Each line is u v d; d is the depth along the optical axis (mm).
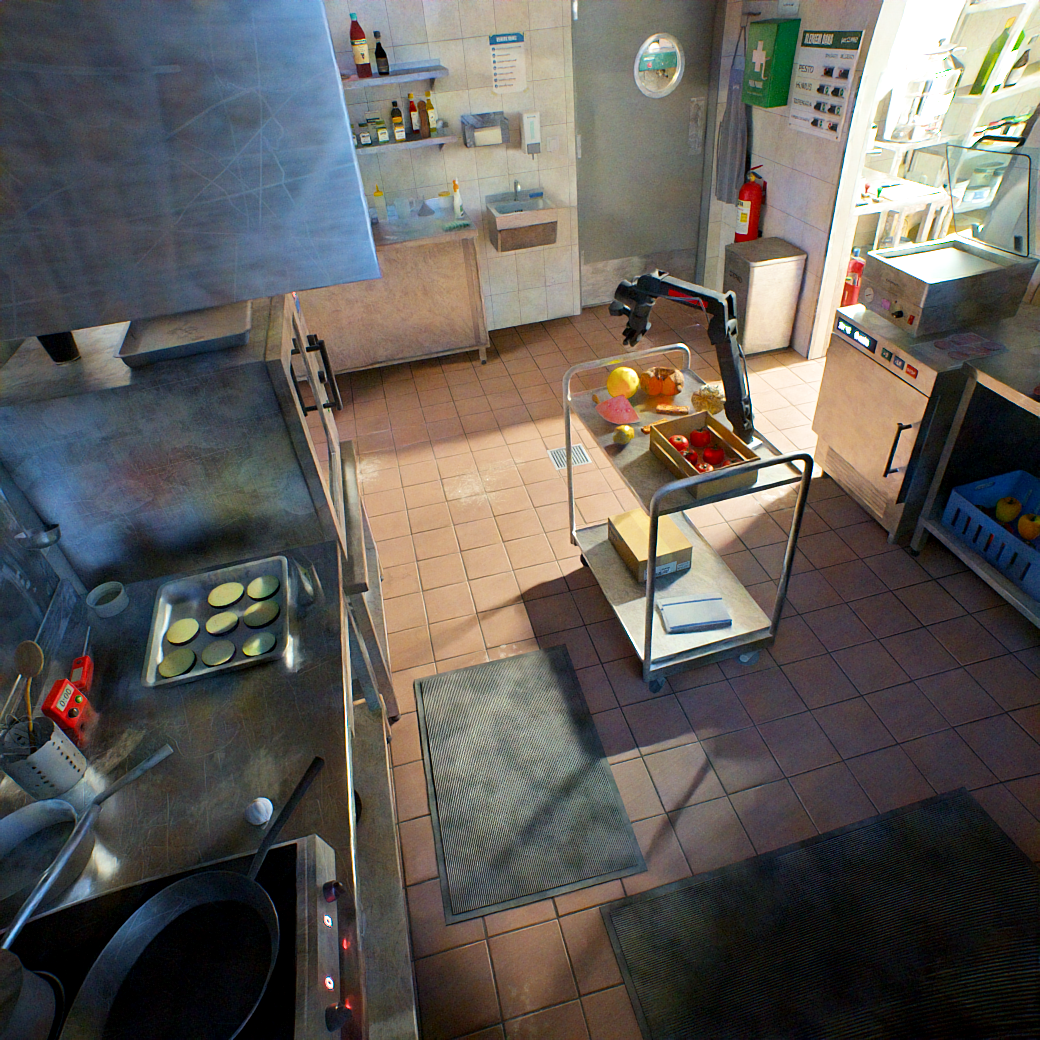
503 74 4141
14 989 941
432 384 4508
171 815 1304
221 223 188
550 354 4711
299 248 197
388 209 4426
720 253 5138
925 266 2660
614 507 3351
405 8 3844
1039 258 2718
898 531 2892
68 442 1623
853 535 3057
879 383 2725
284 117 177
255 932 1041
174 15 162
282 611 1706
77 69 164
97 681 1580
